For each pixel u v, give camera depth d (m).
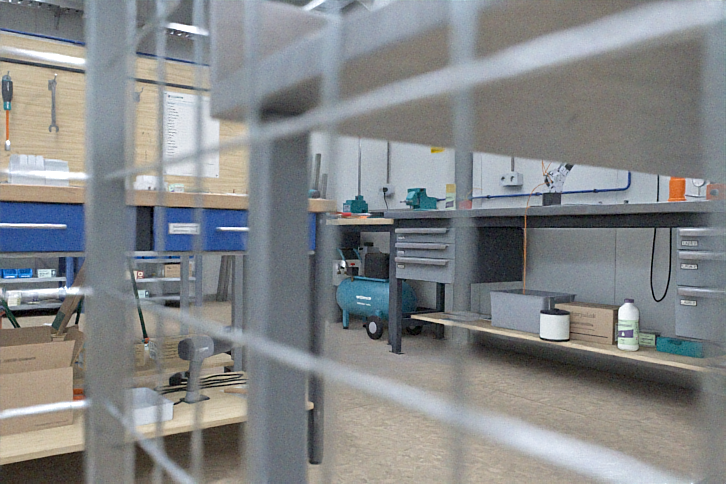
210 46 0.446
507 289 3.571
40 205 1.470
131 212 0.388
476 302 4.181
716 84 0.099
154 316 5.327
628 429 2.356
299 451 0.435
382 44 0.277
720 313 0.098
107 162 0.436
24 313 5.416
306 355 0.436
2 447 1.518
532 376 3.226
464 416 0.146
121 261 0.443
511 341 3.927
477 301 4.173
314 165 5.936
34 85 1.965
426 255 3.543
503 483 1.828
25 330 1.851
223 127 2.337
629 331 2.756
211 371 3.251
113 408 0.427
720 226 0.098
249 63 0.242
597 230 3.423
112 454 0.443
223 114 0.431
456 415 0.147
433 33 0.252
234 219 1.758
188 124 2.257
